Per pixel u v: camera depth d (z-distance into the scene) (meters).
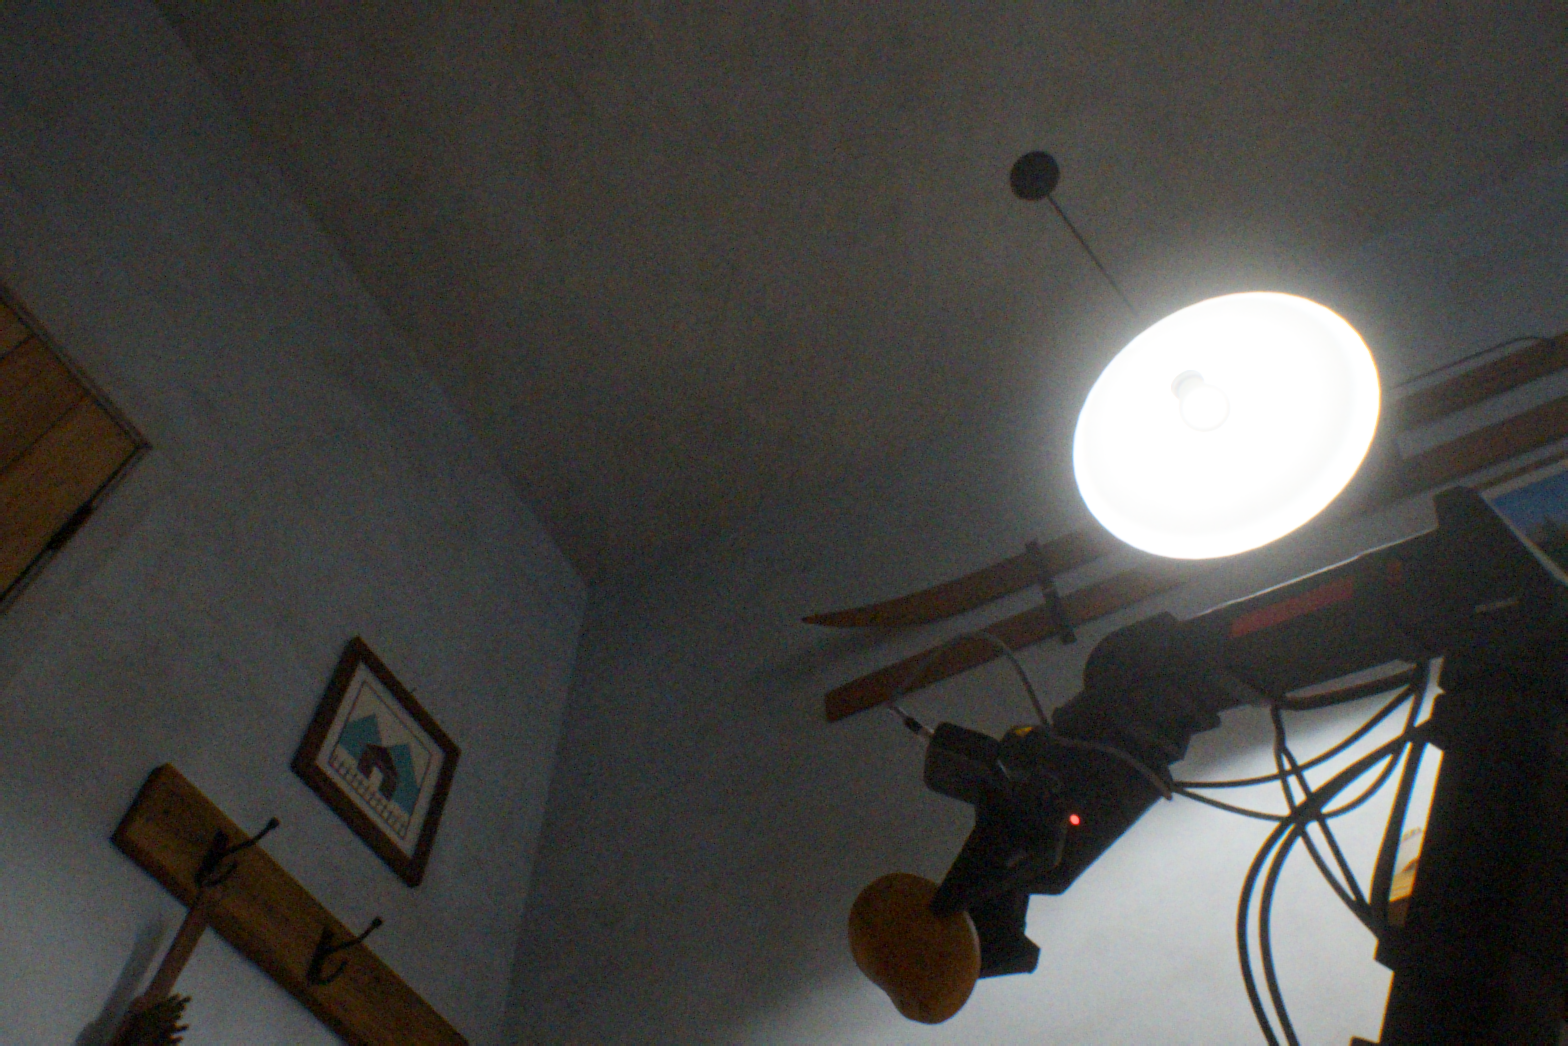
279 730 1.624
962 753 0.783
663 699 2.282
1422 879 0.567
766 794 1.934
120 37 1.953
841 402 2.538
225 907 1.382
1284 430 1.453
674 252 2.351
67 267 1.614
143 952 1.290
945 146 2.257
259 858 1.461
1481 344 1.982
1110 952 1.433
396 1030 1.562
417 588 2.093
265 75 2.157
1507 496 1.676
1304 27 2.165
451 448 2.432
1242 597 1.785
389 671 1.879
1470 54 2.200
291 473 1.890
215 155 2.069
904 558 2.271
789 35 2.145
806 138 2.241
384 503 2.108
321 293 2.208
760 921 1.729
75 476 1.477
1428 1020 0.529
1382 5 2.150
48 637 1.341
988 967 0.733
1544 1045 0.526
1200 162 2.289
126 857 1.318
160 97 1.987
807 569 2.402
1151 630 0.803
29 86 1.700
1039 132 2.249
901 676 1.980
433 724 1.932
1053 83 2.203
